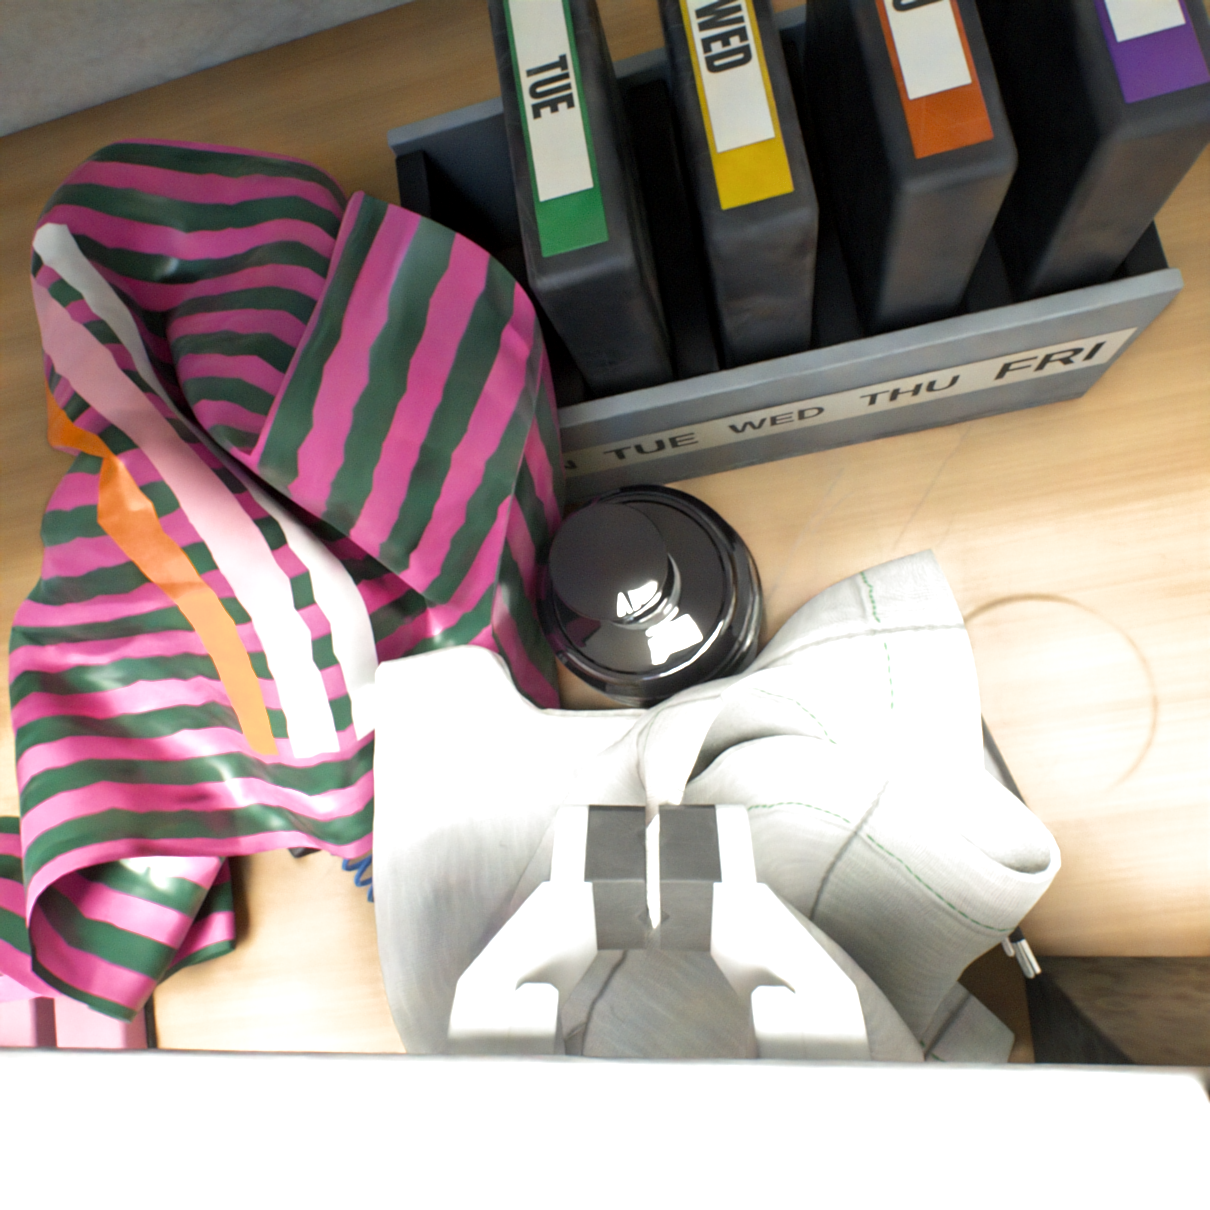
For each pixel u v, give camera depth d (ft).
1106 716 0.809
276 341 0.802
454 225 0.870
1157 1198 0.275
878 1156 0.288
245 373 0.778
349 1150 0.296
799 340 0.691
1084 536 0.838
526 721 0.823
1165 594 0.815
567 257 0.551
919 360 0.698
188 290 0.908
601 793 0.787
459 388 0.691
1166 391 0.844
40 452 1.121
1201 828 0.778
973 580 0.853
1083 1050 0.628
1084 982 0.702
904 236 0.559
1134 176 0.531
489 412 0.708
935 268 0.608
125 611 0.795
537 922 0.400
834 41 0.614
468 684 0.849
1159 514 0.827
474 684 0.851
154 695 0.874
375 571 0.900
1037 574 0.842
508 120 0.579
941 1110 0.300
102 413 0.730
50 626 0.830
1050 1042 0.714
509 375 0.674
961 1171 0.284
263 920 0.953
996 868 0.589
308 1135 0.301
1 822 0.941
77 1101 0.313
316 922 0.940
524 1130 0.299
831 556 0.886
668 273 0.741
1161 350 0.851
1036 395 0.829
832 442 0.877
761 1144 0.293
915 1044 0.626
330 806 0.826
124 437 0.720
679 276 0.738
